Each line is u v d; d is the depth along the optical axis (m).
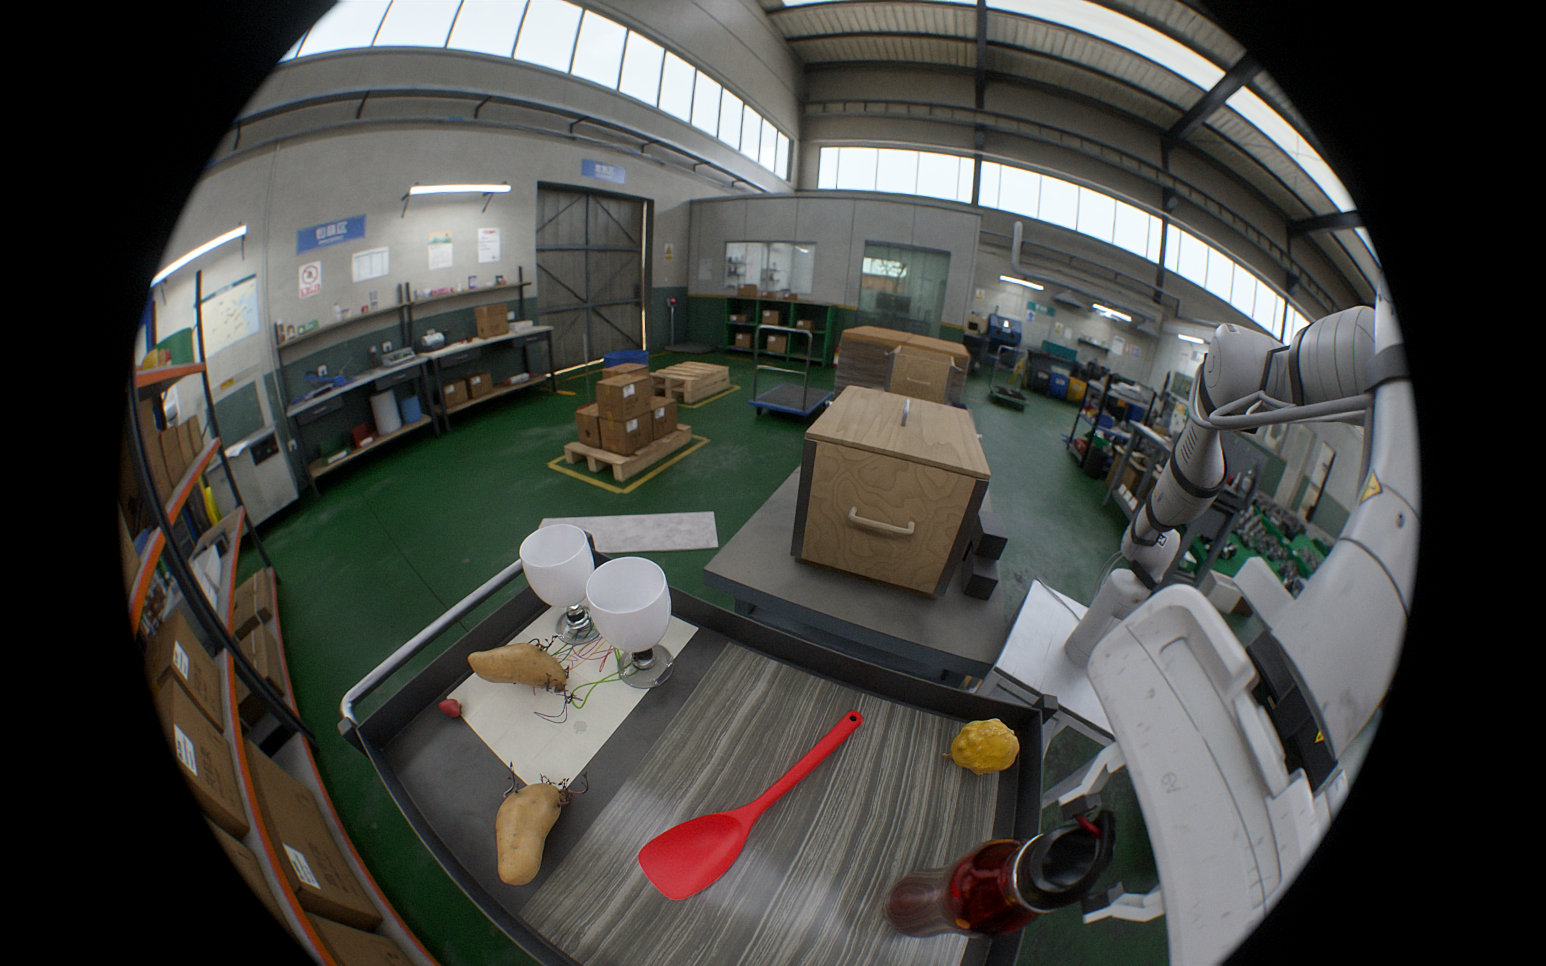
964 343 8.041
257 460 1.141
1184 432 0.291
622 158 4.242
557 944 0.140
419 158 1.833
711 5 3.484
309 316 1.548
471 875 0.169
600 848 0.240
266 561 0.929
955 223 4.555
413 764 0.244
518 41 1.767
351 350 2.126
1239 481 1.173
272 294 1.053
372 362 2.336
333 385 1.880
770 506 1.155
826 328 5.782
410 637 1.133
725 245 6.216
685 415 3.608
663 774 0.321
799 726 0.385
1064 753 0.931
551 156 3.260
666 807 0.290
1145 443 3.417
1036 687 0.552
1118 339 7.572
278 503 1.394
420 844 0.492
